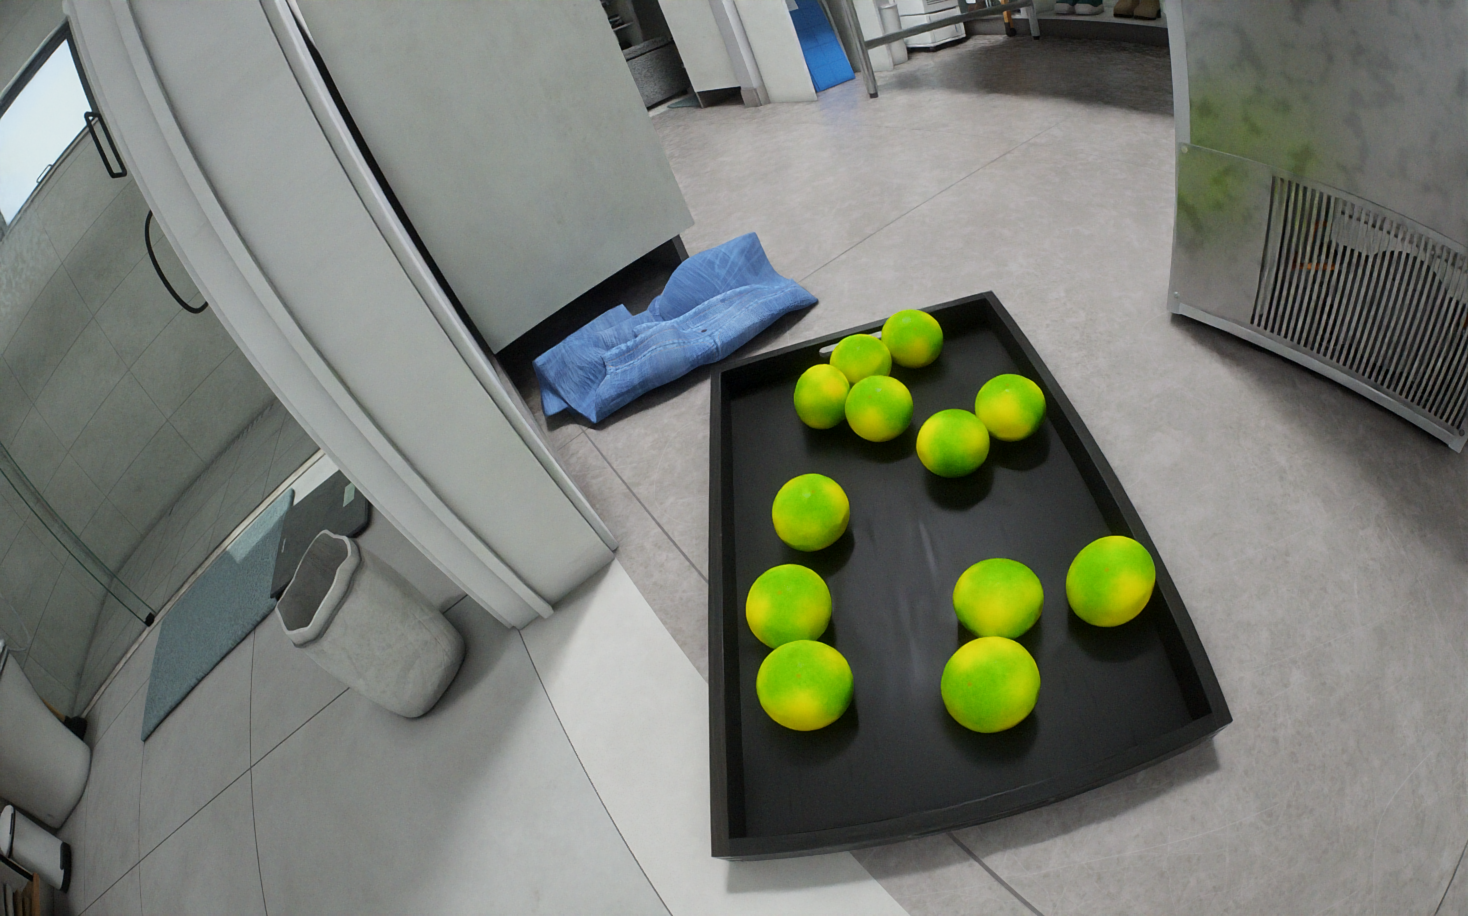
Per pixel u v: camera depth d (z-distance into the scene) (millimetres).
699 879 370
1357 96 248
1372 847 153
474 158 816
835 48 2137
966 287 824
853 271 957
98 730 720
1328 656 288
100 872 346
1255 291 490
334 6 551
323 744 561
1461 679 176
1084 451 501
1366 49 208
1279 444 447
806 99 2078
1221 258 510
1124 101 1268
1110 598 375
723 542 572
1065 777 307
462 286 901
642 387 844
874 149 1401
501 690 566
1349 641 283
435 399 466
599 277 1045
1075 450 526
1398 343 342
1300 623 323
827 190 1268
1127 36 1846
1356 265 366
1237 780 270
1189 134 453
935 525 547
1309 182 354
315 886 396
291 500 1103
